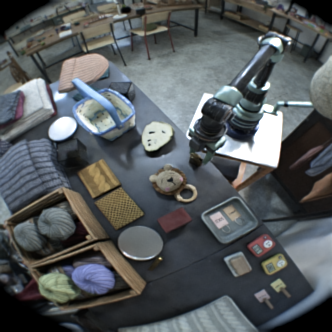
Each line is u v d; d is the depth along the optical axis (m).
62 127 0.679
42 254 0.442
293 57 2.443
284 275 0.453
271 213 1.483
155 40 2.450
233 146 0.852
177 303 0.435
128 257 0.506
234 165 1.333
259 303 0.413
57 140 0.658
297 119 1.873
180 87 2.063
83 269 0.367
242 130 0.834
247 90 0.584
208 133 0.456
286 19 2.255
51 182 0.530
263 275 0.462
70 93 0.780
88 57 0.662
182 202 0.575
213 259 0.498
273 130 0.885
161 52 2.397
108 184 0.592
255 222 0.519
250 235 0.524
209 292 0.449
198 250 0.513
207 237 0.528
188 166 0.621
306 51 2.325
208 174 0.608
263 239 0.496
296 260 0.779
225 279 0.467
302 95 2.037
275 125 0.897
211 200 0.574
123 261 0.468
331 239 0.724
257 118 0.729
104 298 0.387
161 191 0.556
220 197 0.577
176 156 0.636
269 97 2.002
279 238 1.316
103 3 4.408
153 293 0.453
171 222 0.503
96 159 0.638
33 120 0.684
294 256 0.843
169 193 0.554
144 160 0.633
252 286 0.448
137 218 0.549
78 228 0.480
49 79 2.120
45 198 0.473
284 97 2.009
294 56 2.463
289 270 0.459
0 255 1.170
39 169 0.528
